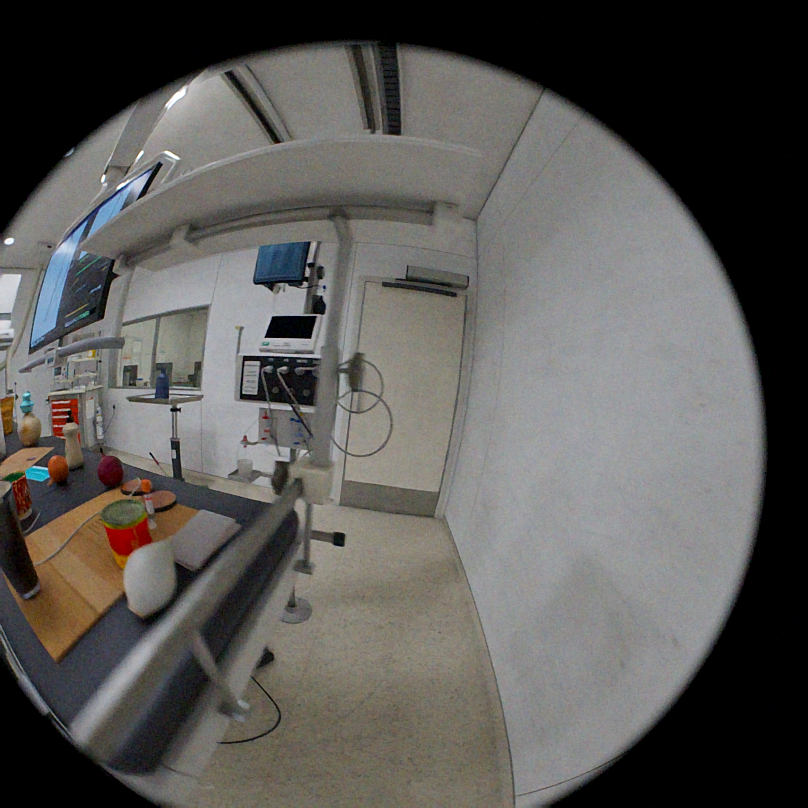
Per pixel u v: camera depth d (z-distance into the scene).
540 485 0.924
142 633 0.176
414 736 0.530
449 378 2.143
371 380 2.234
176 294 2.234
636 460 0.410
